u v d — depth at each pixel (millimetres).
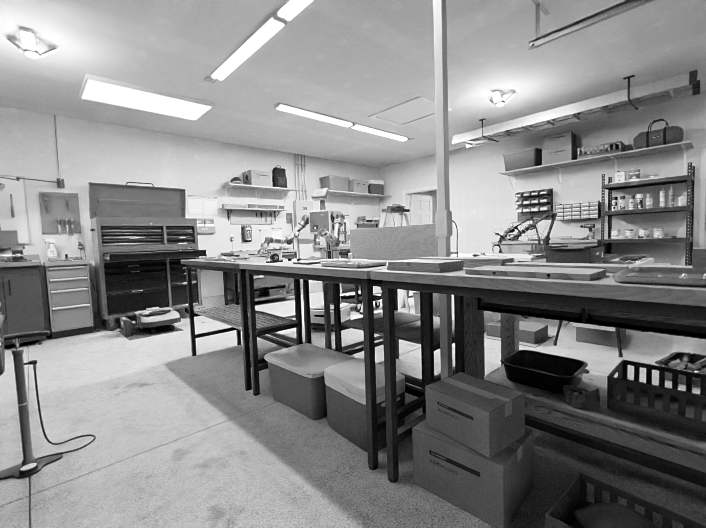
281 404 2260
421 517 1308
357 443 1754
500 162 6204
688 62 3579
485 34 2957
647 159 4750
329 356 2279
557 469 1546
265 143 5969
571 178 5422
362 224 8005
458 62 3418
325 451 1739
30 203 4253
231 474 1590
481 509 1281
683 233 4540
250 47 2969
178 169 5363
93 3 2417
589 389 1786
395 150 6752
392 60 3335
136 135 4981
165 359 3241
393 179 8009
